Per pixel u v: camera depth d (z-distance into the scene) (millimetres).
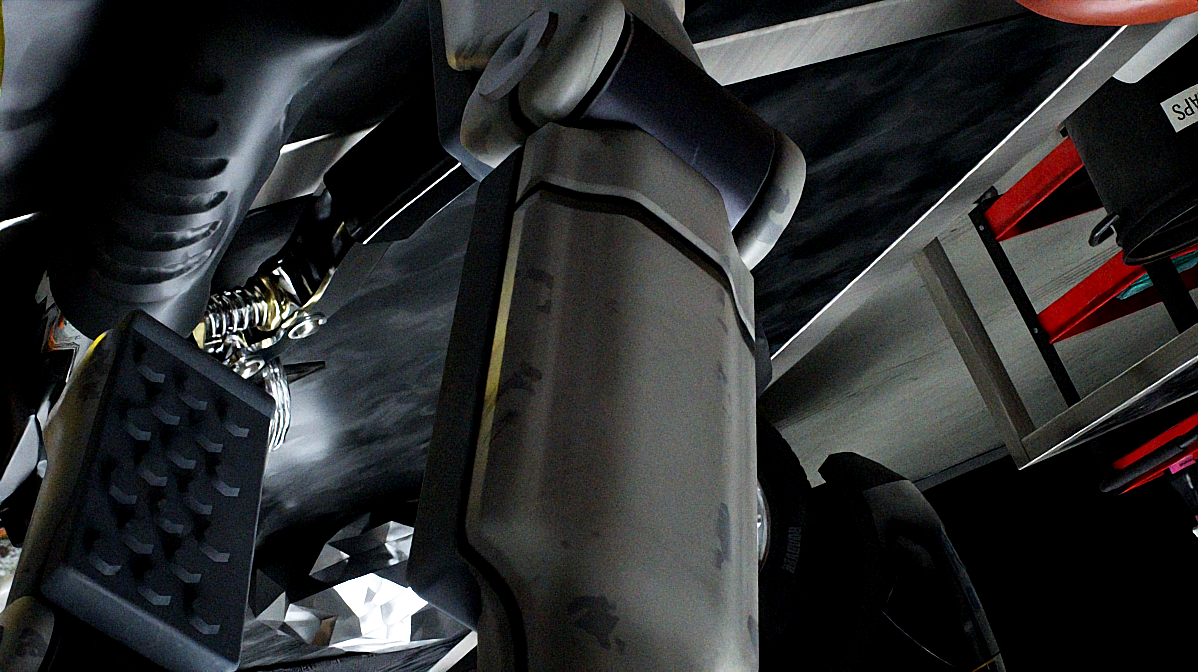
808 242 668
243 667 1039
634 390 79
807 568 4443
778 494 4494
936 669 4454
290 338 431
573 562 70
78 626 121
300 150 401
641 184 90
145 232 335
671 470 77
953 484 10188
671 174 93
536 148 91
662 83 96
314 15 288
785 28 456
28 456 405
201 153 311
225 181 320
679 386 81
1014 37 540
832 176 600
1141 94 2957
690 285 88
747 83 483
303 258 431
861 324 5226
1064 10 386
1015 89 593
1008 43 543
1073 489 10436
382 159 386
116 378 139
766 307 739
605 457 74
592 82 94
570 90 94
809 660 4633
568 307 81
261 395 152
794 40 466
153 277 347
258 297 421
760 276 686
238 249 439
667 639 70
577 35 94
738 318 92
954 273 2121
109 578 121
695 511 76
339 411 614
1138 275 3519
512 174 92
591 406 77
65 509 127
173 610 124
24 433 391
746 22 440
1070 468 10486
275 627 790
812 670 4554
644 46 97
